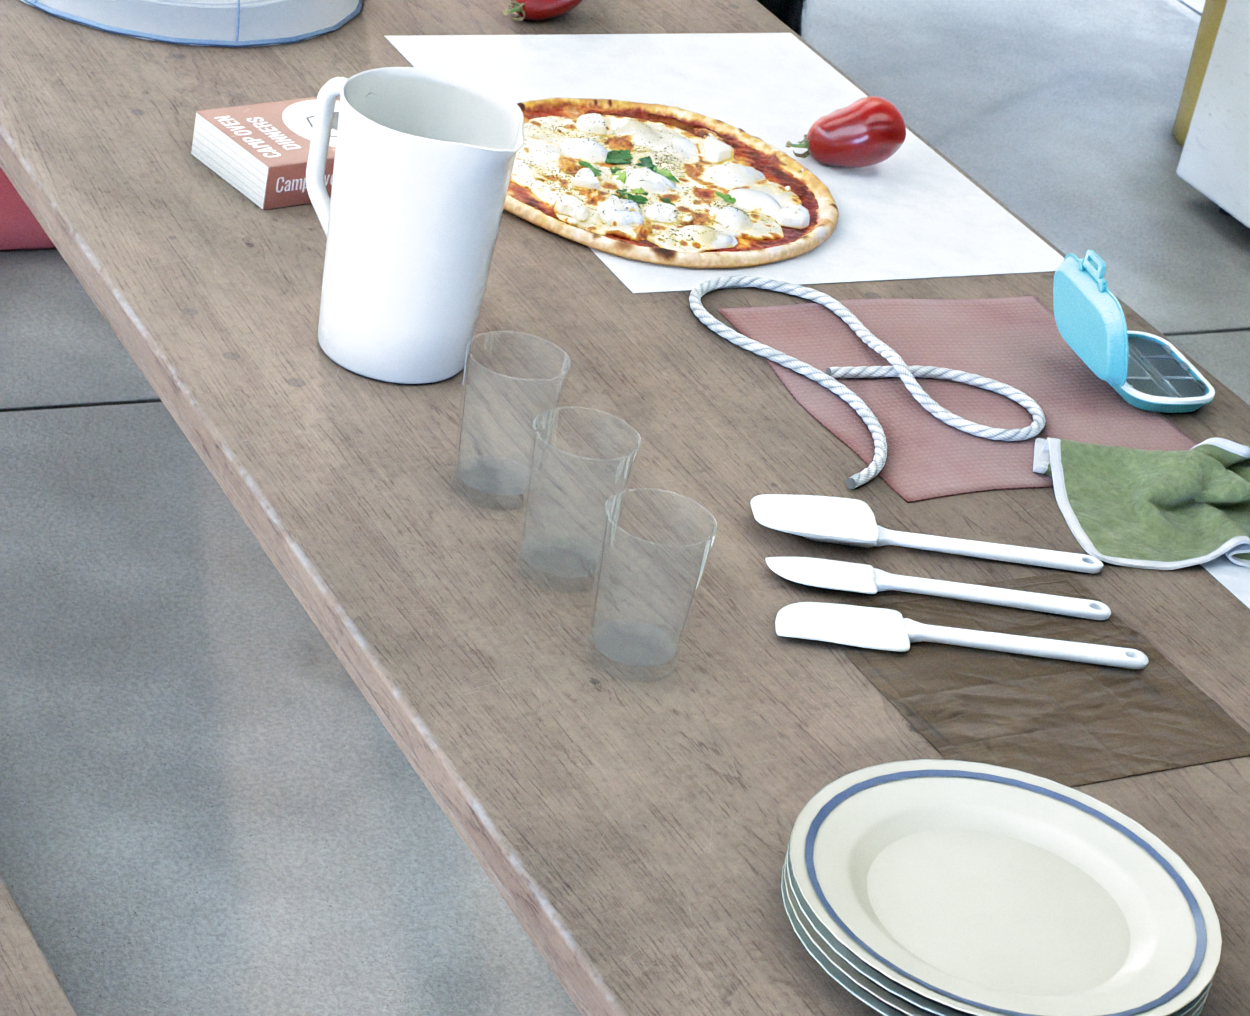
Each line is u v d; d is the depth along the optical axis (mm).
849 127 2739
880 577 2123
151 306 2297
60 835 2963
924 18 5437
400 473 2148
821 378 2380
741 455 2264
